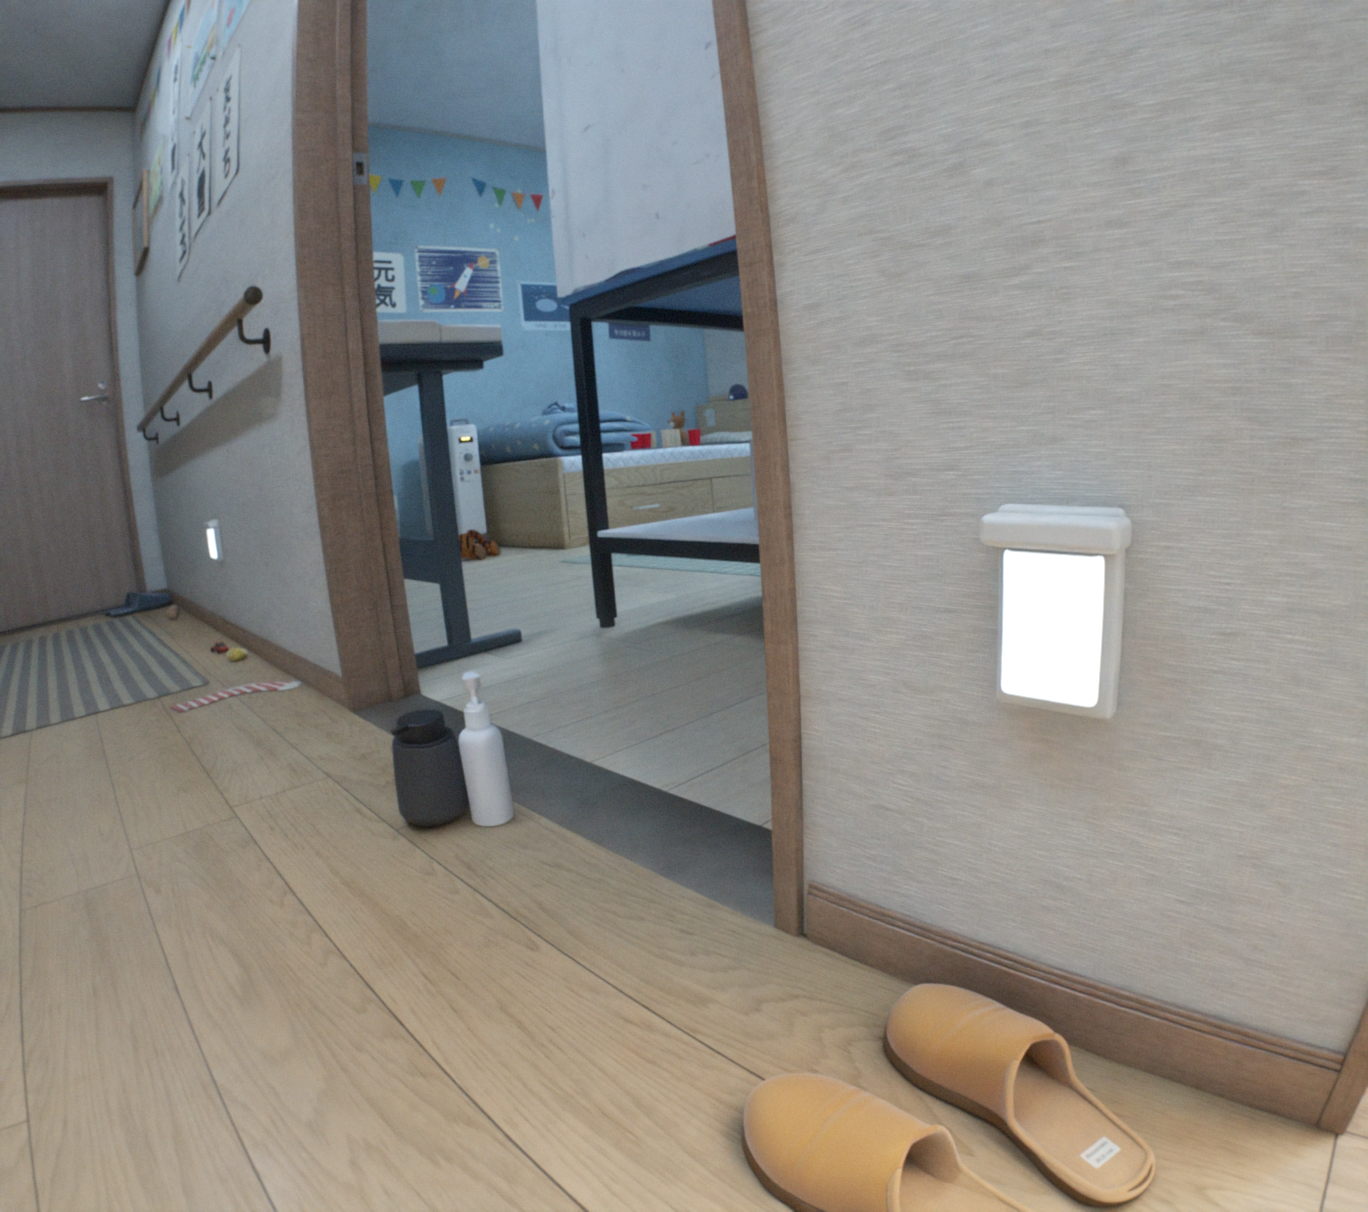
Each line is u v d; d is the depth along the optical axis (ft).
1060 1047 1.309
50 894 2.316
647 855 2.557
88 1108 1.355
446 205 12.835
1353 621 0.970
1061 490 1.323
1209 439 1.099
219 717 4.456
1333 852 1.034
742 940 2.055
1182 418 1.126
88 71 7.468
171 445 8.187
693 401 17.613
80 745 4.023
